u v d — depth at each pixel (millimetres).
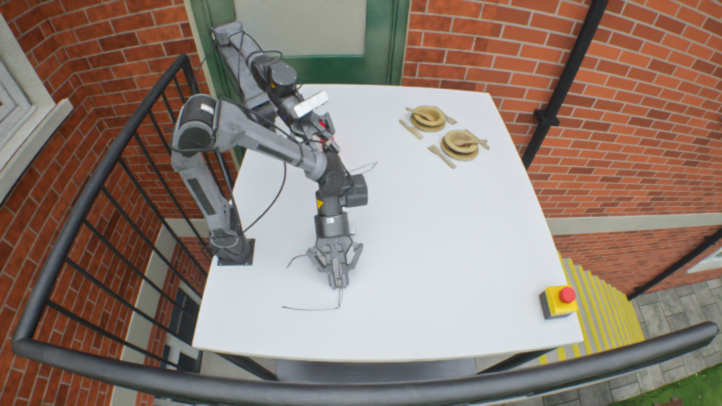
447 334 664
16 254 891
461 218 865
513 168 999
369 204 886
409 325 677
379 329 670
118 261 1592
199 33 1176
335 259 777
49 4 891
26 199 953
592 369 461
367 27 1250
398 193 914
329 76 1438
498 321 681
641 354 467
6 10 738
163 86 1024
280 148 534
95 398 1218
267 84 717
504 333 662
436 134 1088
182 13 1052
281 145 537
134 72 1228
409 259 782
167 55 1188
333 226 666
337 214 705
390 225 845
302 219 848
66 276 1169
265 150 524
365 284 738
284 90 691
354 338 656
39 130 976
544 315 681
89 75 1197
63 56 1086
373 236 822
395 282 743
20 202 922
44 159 1048
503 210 887
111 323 1466
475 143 1006
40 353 421
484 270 765
